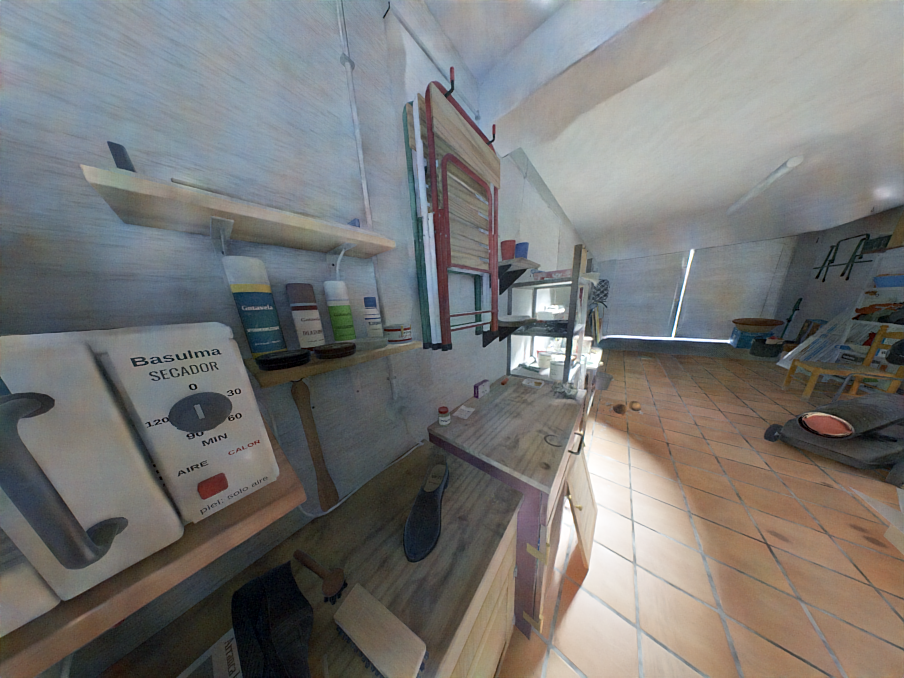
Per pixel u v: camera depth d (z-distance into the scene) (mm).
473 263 848
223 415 145
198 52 344
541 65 748
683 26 609
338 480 621
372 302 548
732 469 1473
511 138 991
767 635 760
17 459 88
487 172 798
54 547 96
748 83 974
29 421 104
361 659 329
